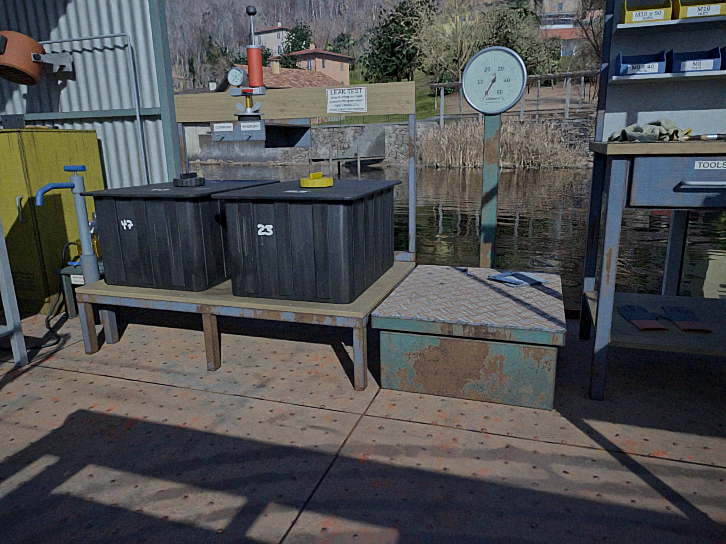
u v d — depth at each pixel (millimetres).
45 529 1253
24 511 1316
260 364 2160
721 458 1470
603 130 2182
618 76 1966
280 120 2607
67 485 1414
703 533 1196
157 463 1503
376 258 2198
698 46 2012
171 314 2815
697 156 1528
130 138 3073
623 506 1289
